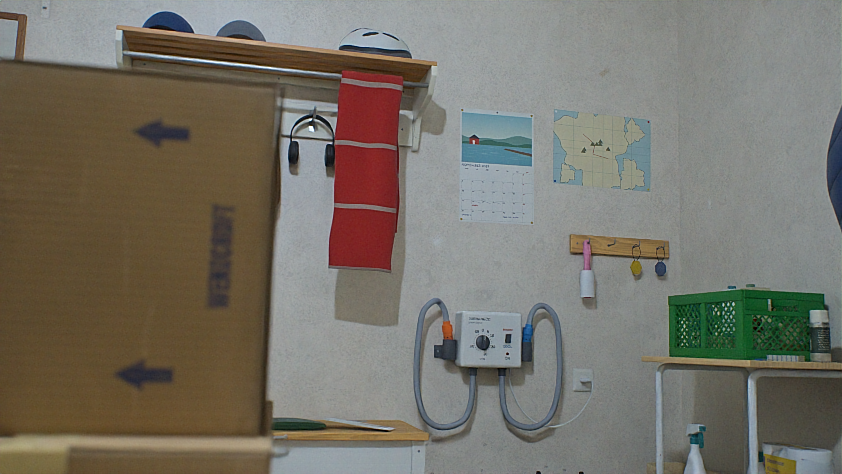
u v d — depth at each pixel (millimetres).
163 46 2619
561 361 2914
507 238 3002
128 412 600
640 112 3201
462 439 2869
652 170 3183
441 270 2926
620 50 3213
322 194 2855
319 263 2823
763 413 2621
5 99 609
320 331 2795
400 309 2872
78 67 625
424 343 2878
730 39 2924
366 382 2812
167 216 622
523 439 2923
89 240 610
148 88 631
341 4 2957
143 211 619
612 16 3223
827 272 2376
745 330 2246
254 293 629
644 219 3148
